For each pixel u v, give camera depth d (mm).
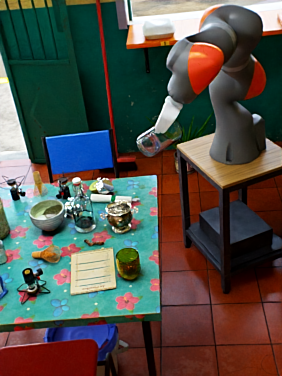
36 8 3432
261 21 1896
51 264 1861
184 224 2905
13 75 3611
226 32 1735
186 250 2989
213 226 2745
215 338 2458
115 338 2205
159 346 2452
